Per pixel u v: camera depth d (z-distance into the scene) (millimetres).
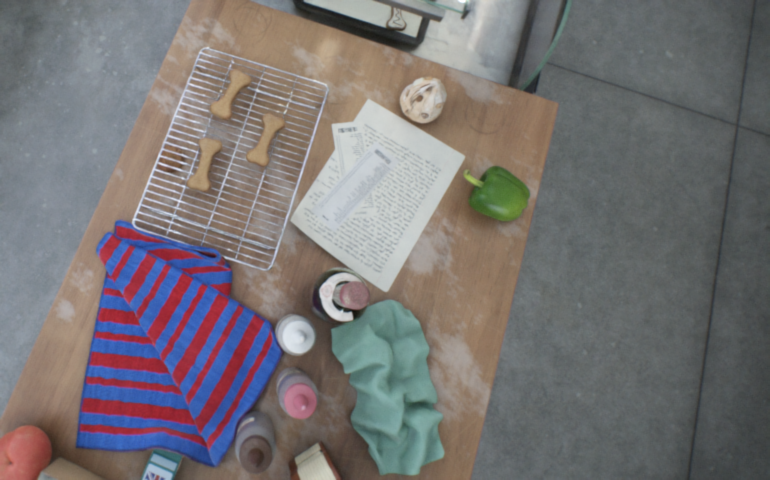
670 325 1722
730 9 2026
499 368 1674
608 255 1774
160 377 793
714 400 1668
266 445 651
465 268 850
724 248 1791
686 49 1978
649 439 1634
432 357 815
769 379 1688
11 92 1863
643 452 1624
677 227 1805
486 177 847
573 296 1737
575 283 1748
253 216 862
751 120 1912
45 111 1849
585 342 1701
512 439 1623
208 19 950
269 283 836
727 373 1689
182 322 806
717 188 1844
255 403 791
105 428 772
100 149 1819
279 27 950
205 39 940
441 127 910
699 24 2006
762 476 1616
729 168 1864
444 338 822
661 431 1640
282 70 898
